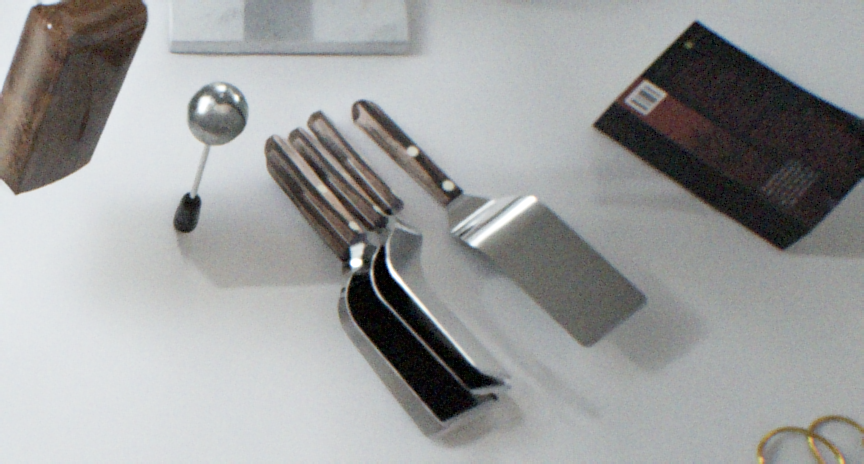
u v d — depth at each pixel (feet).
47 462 2.802
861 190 3.090
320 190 2.933
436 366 2.824
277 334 2.935
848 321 2.952
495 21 3.299
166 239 3.038
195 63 3.250
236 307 2.964
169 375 2.891
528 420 2.850
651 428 2.845
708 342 2.930
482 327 2.944
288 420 2.847
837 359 2.915
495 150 3.141
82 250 3.025
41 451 2.813
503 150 3.141
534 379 2.891
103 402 2.862
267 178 3.109
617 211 3.070
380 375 2.875
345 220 2.889
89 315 2.953
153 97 3.207
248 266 3.009
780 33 3.273
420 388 2.749
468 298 2.975
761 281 2.993
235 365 2.902
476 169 3.119
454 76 3.231
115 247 3.029
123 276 2.996
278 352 2.916
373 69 3.241
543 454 2.818
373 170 2.990
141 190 3.095
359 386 2.882
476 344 2.833
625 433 2.840
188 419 2.846
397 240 2.880
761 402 2.872
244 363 2.904
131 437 2.828
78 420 2.844
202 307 2.963
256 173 3.115
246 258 3.017
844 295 2.979
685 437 2.837
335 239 2.943
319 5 3.256
